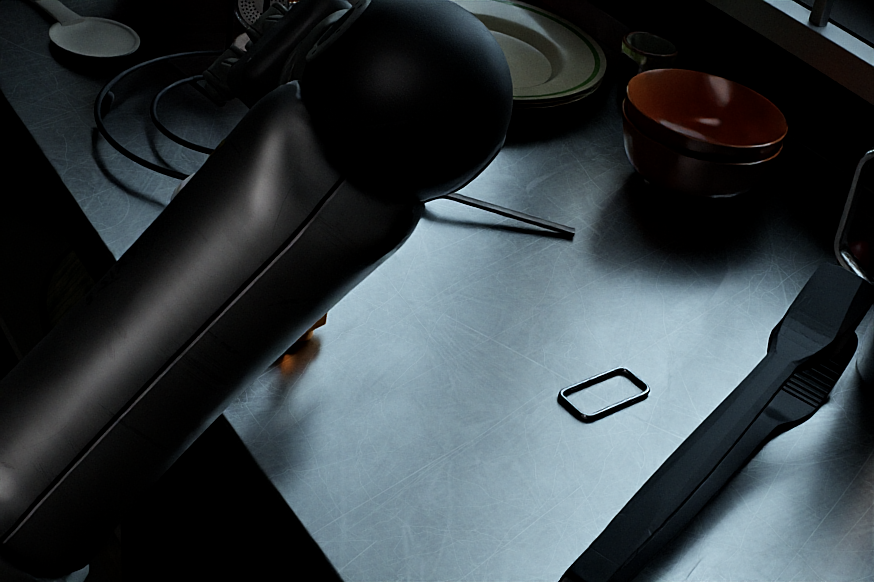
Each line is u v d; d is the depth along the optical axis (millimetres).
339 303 800
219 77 619
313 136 430
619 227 930
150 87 994
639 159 954
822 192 1023
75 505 438
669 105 1017
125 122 943
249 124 434
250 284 427
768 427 756
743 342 835
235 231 424
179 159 911
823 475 736
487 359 777
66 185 861
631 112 950
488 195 938
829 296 765
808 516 705
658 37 1087
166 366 430
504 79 438
